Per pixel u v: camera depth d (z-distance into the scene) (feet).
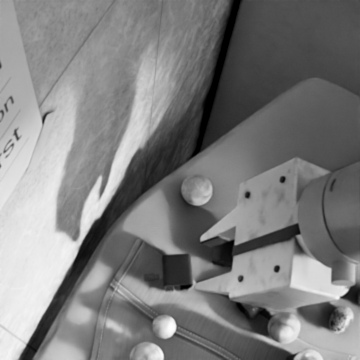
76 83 1.424
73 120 1.542
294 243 1.598
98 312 2.301
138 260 2.371
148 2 1.640
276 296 1.671
